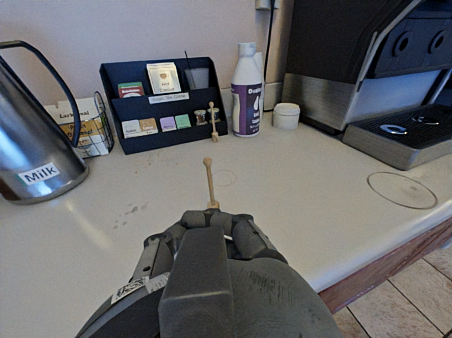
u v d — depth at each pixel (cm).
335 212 27.6
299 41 51.1
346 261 21.6
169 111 50.1
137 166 40.8
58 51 42.8
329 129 48.6
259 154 43.1
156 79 47.3
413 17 32.4
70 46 43.1
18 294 19.8
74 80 46.7
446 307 88.3
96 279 20.8
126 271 21.4
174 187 34.1
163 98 47.7
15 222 28.5
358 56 37.3
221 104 51.3
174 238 13.1
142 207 30.1
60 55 43.3
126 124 47.0
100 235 25.8
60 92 47.0
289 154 42.5
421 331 81.5
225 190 32.8
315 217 26.9
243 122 47.9
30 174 29.2
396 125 41.7
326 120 48.7
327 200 29.7
